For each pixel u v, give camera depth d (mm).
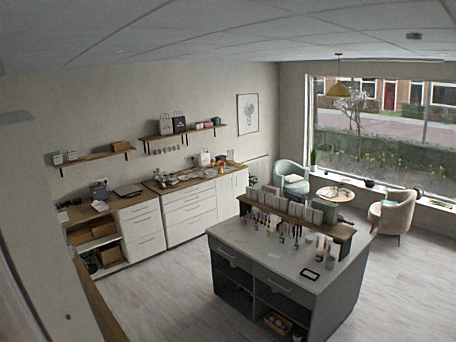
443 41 1617
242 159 5139
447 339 1976
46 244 1055
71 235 3032
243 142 5061
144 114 3706
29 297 1030
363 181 4615
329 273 1886
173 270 3377
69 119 3062
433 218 3710
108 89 3297
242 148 5077
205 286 3082
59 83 2885
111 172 3572
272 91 5279
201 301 2850
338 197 4138
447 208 3420
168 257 3645
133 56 2702
